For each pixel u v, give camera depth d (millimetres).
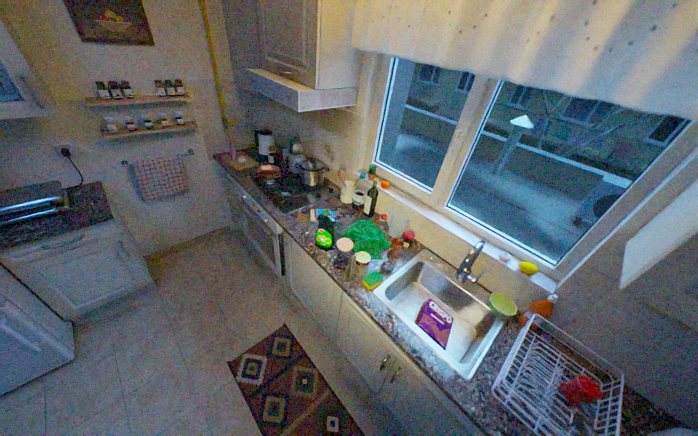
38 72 1324
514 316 1227
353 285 1263
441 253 1493
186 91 1787
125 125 1704
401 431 1533
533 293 1177
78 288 1628
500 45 832
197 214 2389
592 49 683
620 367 1023
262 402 1565
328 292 1507
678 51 586
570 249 1088
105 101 1520
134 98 1625
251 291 2181
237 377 1657
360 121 1601
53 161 1560
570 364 1044
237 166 2054
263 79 1458
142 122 1758
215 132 2121
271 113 2375
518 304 1250
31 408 1424
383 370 1331
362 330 1361
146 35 1542
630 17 617
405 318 1147
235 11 1630
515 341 1099
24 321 1317
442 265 1443
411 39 1072
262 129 2396
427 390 1093
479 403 912
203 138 2082
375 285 1258
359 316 1318
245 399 1569
